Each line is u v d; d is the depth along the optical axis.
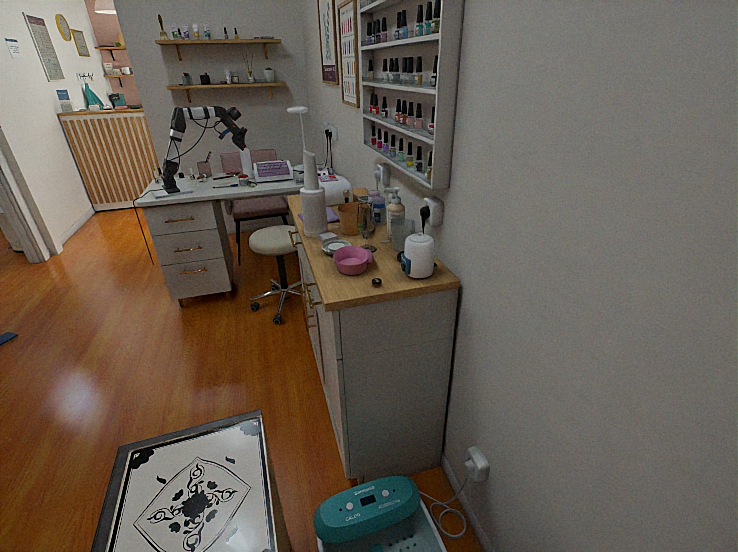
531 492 0.954
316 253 1.287
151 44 2.914
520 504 1.013
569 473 0.805
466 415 1.250
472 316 1.107
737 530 0.502
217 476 0.865
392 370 1.210
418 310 1.126
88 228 3.945
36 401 1.884
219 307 2.585
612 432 0.677
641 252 0.571
